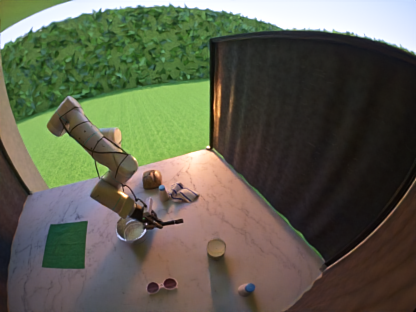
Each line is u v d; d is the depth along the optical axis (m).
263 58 0.699
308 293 0.368
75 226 0.719
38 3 0.719
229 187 1.056
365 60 0.281
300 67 0.532
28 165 1.326
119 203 0.588
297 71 0.552
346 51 0.333
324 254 0.530
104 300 0.397
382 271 0.097
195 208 0.912
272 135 0.790
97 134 0.578
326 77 0.442
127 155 0.617
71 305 0.310
